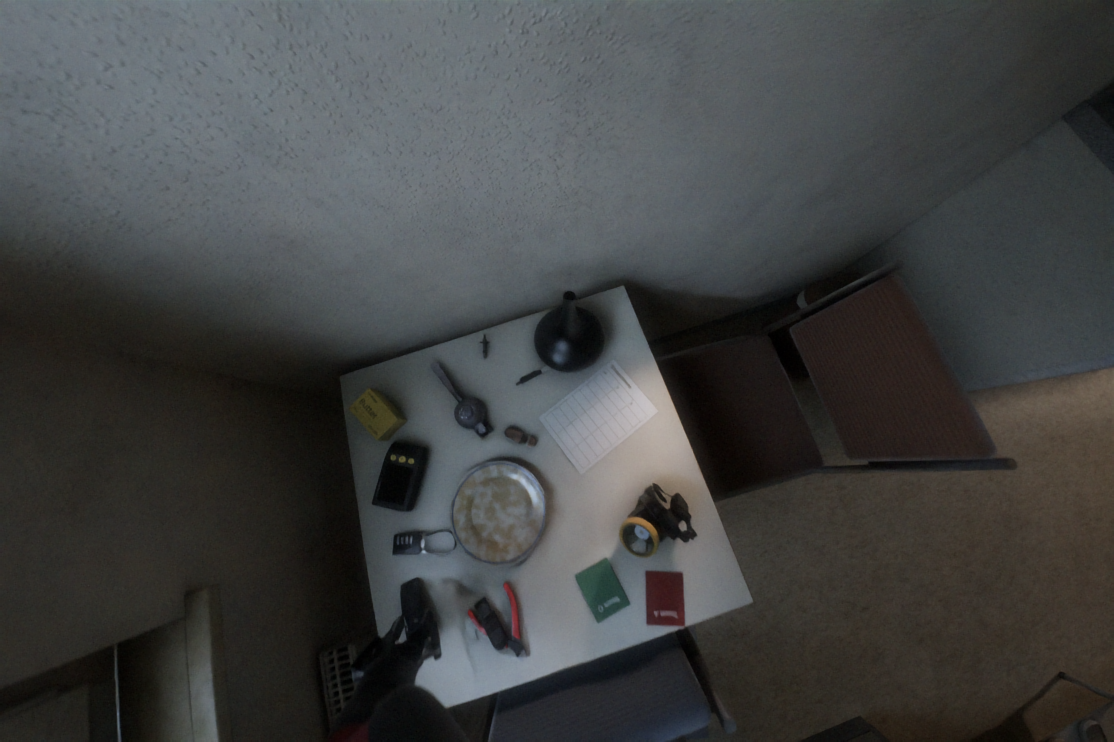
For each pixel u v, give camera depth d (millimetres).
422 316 633
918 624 1131
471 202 413
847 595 1168
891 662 1105
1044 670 1068
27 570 302
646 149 421
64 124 214
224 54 215
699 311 1212
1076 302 719
